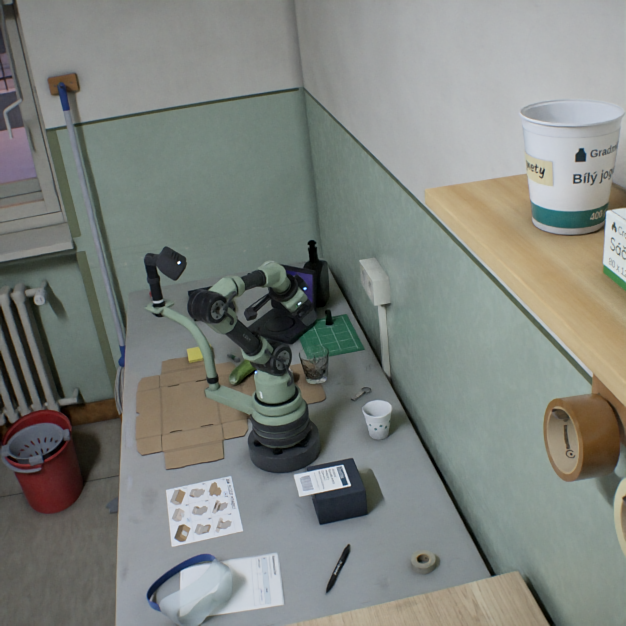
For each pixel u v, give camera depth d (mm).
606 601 1023
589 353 533
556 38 885
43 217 3043
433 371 1743
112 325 3092
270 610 1477
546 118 726
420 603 1281
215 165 2881
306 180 2974
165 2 2587
